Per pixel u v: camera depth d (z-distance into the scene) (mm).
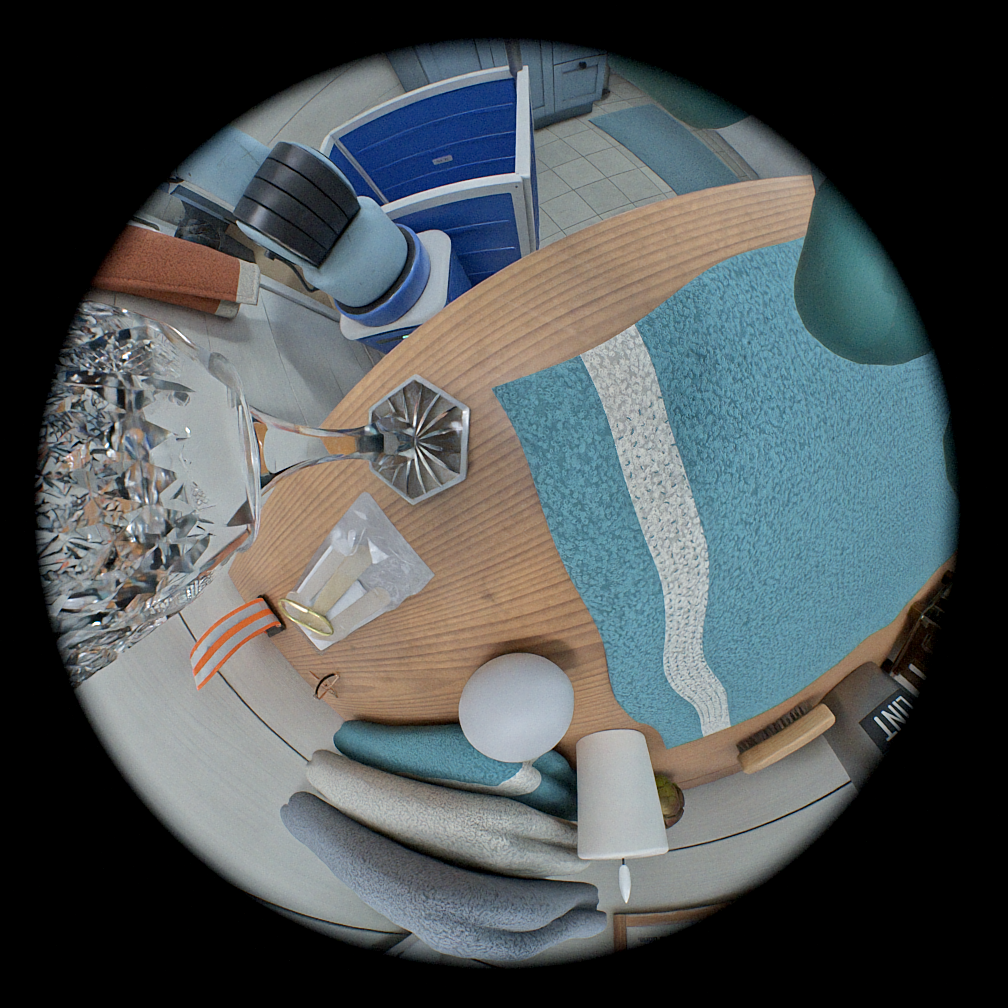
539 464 99
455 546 126
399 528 130
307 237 142
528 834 86
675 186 455
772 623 94
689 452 85
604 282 77
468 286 412
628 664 118
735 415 75
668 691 120
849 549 68
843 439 58
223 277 208
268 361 414
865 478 56
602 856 61
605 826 79
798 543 79
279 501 152
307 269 211
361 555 136
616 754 127
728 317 63
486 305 90
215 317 277
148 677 85
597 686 136
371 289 263
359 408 116
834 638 81
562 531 105
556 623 127
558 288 82
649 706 124
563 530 105
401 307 317
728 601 98
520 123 147
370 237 199
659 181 469
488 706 92
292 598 176
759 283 52
